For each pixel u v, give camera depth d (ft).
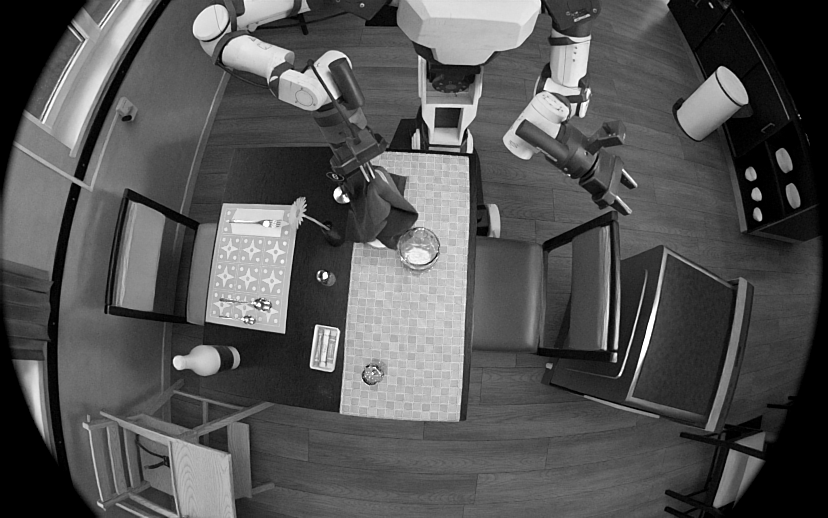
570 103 2.453
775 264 5.890
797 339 5.424
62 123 3.022
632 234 6.016
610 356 2.857
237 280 3.330
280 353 3.203
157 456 3.376
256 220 3.451
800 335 5.441
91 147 3.271
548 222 6.050
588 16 1.780
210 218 6.057
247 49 1.786
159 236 3.751
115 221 4.056
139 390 4.492
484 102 6.562
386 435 5.299
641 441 5.167
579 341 3.359
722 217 6.129
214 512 2.807
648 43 7.215
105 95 3.309
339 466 5.167
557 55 2.230
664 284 3.245
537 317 4.238
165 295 5.487
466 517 4.951
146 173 4.691
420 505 5.015
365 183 2.664
